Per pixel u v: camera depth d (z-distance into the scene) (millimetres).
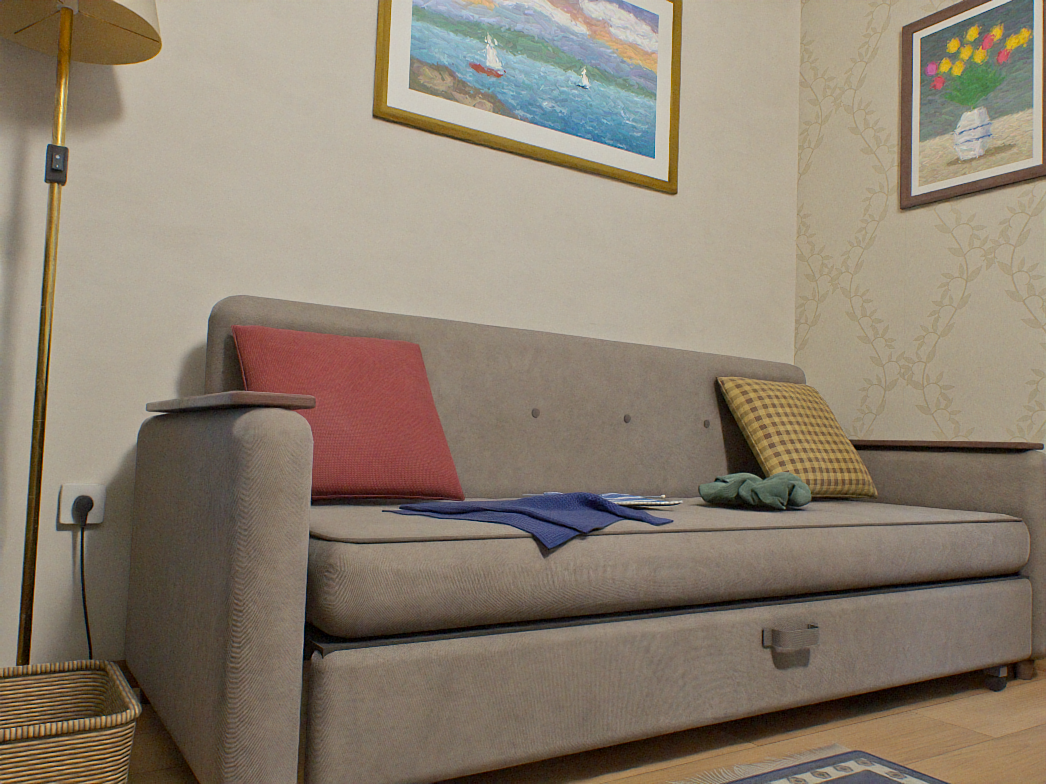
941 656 1882
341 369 1677
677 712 1448
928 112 2638
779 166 3013
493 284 2349
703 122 2812
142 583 1601
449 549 1218
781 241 3009
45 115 1762
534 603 1291
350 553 1141
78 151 1794
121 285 1833
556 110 2471
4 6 1658
